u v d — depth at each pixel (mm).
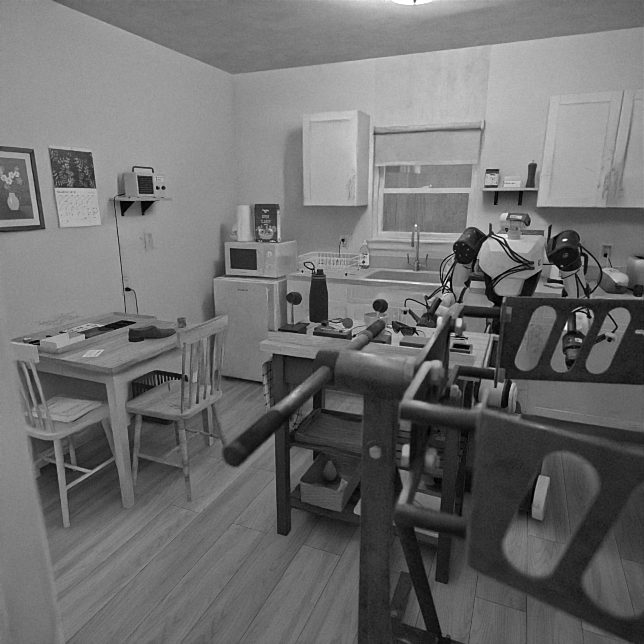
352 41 3133
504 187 3250
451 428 644
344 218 3896
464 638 1652
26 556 538
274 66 3733
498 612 1755
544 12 2649
